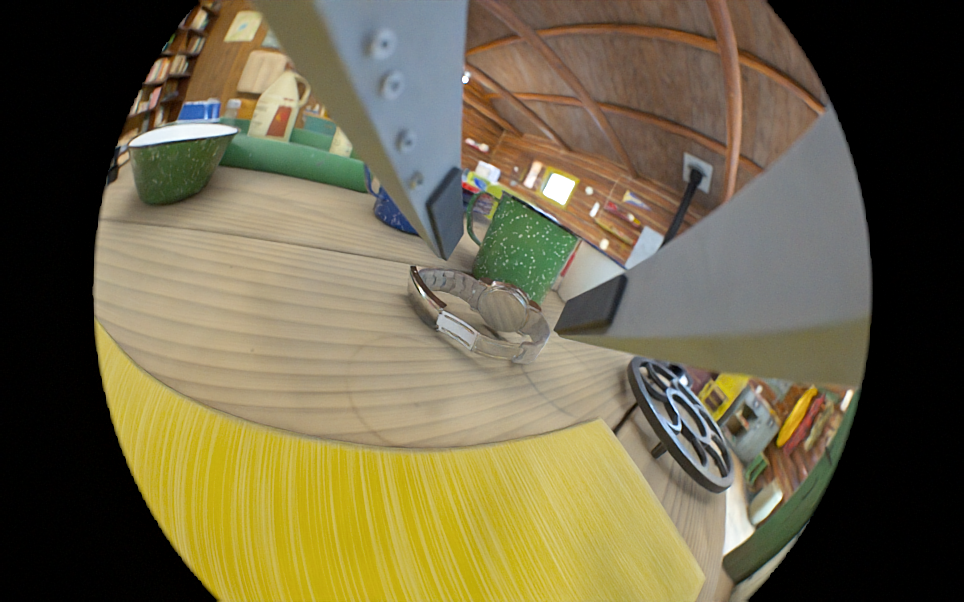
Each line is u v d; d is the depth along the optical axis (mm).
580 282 302
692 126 2039
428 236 58
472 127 6199
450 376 119
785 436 900
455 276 160
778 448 962
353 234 194
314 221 177
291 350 80
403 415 88
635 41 1709
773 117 718
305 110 1761
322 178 264
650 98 2322
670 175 3118
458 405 106
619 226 4093
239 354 61
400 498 57
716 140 1814
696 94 1603
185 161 62
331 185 284
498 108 6010
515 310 155
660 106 2282
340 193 268
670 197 3321
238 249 99
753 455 1362
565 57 2892
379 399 88
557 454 99
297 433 56
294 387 69
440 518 56
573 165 4921
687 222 3100
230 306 72
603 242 4326
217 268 78
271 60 1228
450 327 138
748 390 1779
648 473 109
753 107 929
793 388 1202
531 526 62
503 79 4663
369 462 62
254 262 101
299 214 173
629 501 81
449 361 128
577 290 305
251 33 796
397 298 152
